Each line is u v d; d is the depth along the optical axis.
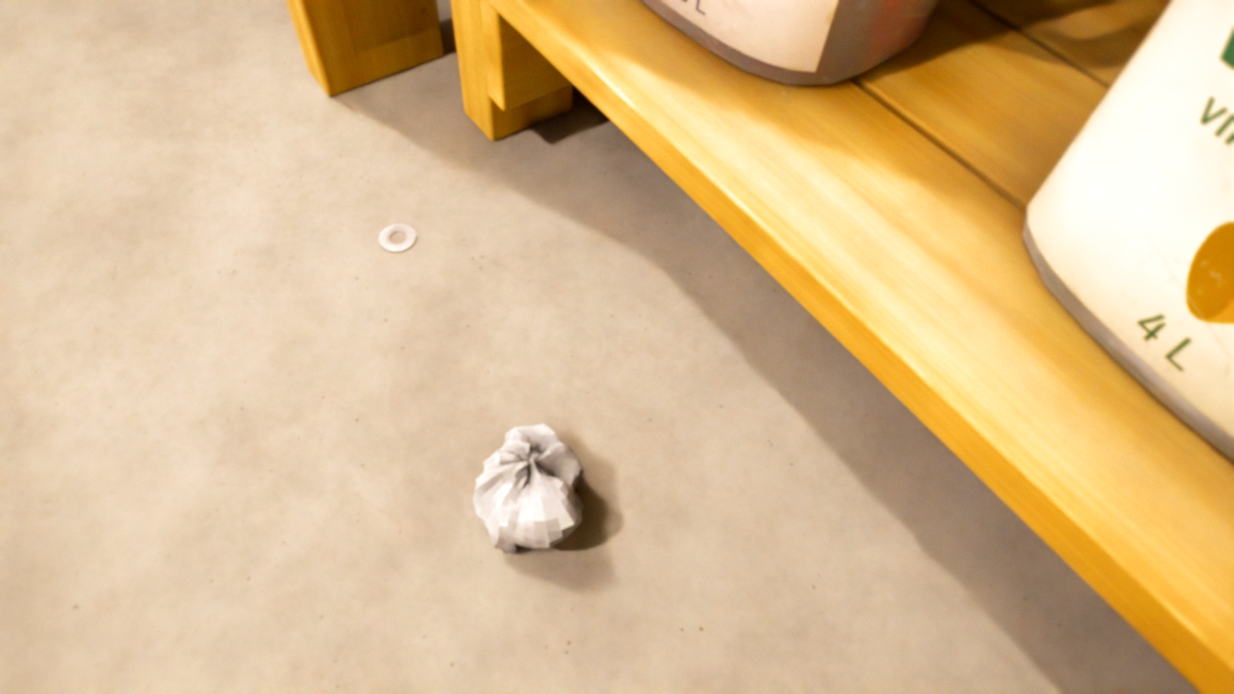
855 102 0.334
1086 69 0.355
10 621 0.316
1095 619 0.331
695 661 0.317
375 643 0.317
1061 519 0.232
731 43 0.332
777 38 0.317
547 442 0.347
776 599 0.332
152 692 0.303
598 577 0.335
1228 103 0.199
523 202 0.460
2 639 0.312
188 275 0.421
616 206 0.461
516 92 0.443
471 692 0.307
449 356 0.397
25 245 0.430
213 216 0.446
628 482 0.361
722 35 0.333
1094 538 0.225
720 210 0.309
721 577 0.337
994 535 0.352
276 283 0.420
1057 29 0.370
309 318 0.408
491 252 0.437
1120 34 0.370
